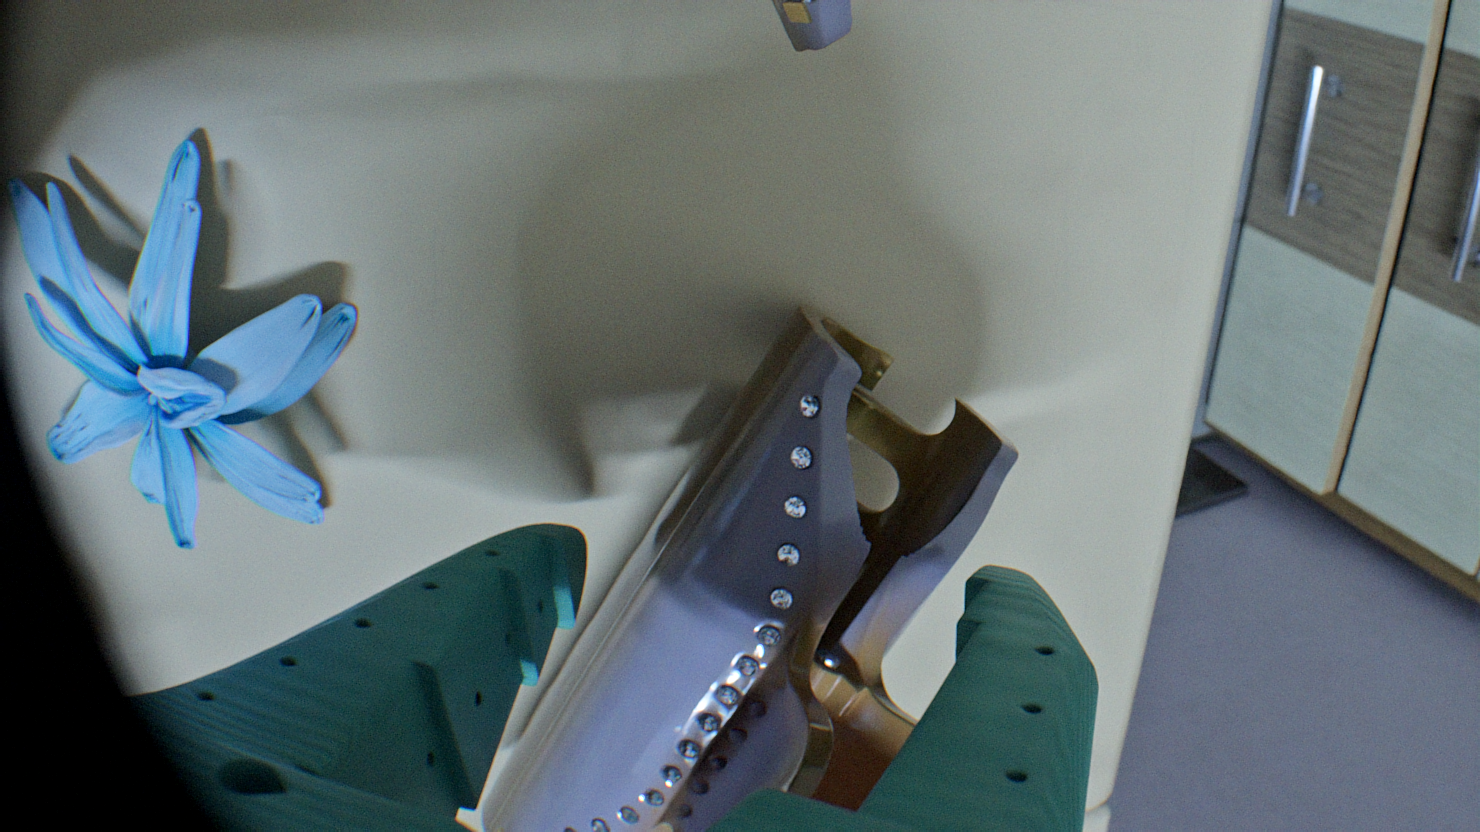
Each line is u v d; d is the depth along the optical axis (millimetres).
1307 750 632
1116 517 166
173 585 71
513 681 76
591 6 96
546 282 99
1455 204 815
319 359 80
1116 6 137
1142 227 151
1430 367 834
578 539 95
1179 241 156
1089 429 156
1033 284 142
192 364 65
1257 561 865
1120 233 149
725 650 93
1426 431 836
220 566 76
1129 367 157
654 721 90
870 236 124
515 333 98
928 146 126
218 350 68
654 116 103
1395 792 592
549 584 88
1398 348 860
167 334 63
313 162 79
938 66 124
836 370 100
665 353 110
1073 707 76
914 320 131
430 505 94
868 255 124
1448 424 818
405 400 91
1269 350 953
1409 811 574
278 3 73
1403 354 856
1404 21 828
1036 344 145
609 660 94
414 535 93
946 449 123
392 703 53
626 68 100
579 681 93
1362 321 868
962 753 66
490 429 98
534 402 101
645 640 93
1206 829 549
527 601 81
